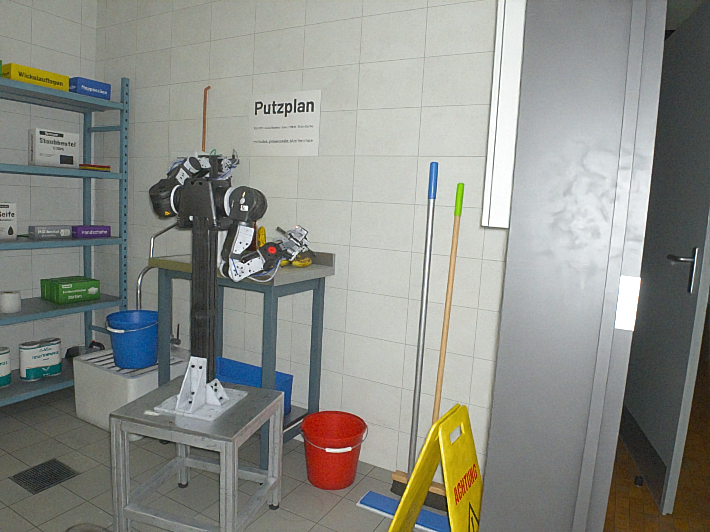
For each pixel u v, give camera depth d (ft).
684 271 6.414
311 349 7.445
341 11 7.016
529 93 2.834
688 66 6.741
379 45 6.776
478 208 6.299
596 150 2.688
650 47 2.517
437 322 6.690
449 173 6.446
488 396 6.425
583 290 2.779
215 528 5.011
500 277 6.233
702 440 8.597
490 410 6.426
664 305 7.049
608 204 2.681
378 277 7.068
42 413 8.294
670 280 6.897
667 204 7.268
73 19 9.289
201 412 5.218
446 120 6.408
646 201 2.590
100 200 10.028
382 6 6.706
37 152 8.131
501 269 6.219
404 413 7.037
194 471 6.873
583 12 2.657
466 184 6.349
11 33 8.337
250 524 5.799
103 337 10.343
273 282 6.120
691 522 6.148
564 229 2.803
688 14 13.161
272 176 7.837
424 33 6.452
